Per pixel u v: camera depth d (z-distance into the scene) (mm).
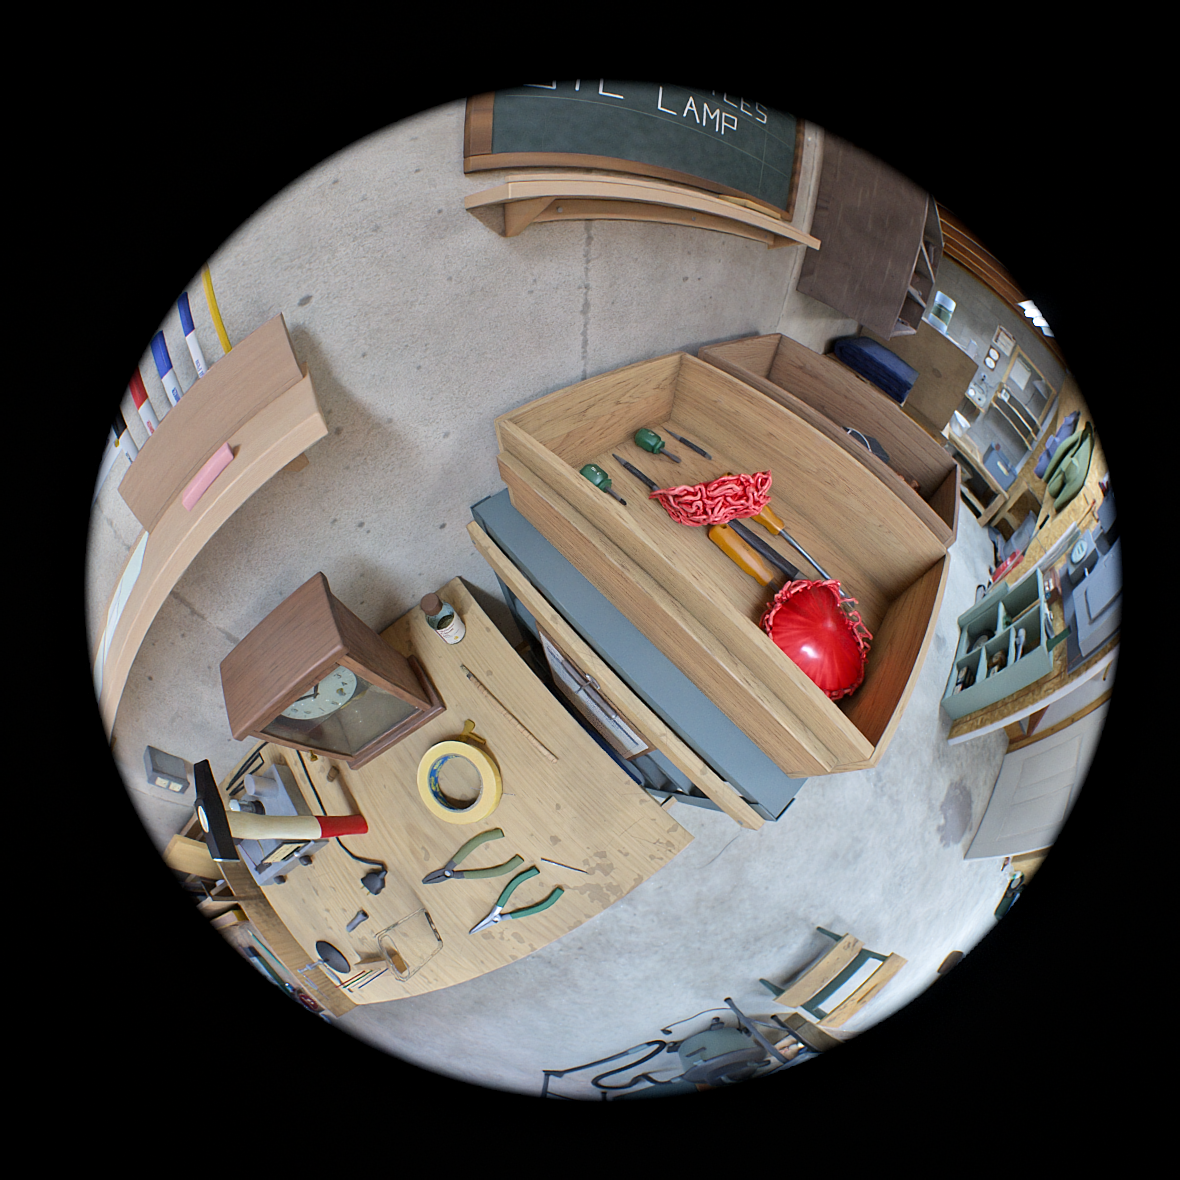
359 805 388
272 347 125
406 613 546
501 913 333
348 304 180
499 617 791
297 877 285
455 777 431
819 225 365
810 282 525
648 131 123
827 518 465
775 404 421
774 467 490
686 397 532
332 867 320
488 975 714
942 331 858
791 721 260
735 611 267
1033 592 883
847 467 388
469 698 488
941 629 1513
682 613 304
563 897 355
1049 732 653
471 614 551
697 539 470
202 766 131
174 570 96
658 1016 608
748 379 474
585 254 291
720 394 478
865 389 536
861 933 718
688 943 842
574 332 388
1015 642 869
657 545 293
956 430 1891
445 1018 491
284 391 160
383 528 409
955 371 768
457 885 349
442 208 152
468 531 521
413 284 210
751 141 138
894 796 1087
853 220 285
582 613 427
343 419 269
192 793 247
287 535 296
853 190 197
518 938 313
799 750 258
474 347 318
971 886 598
